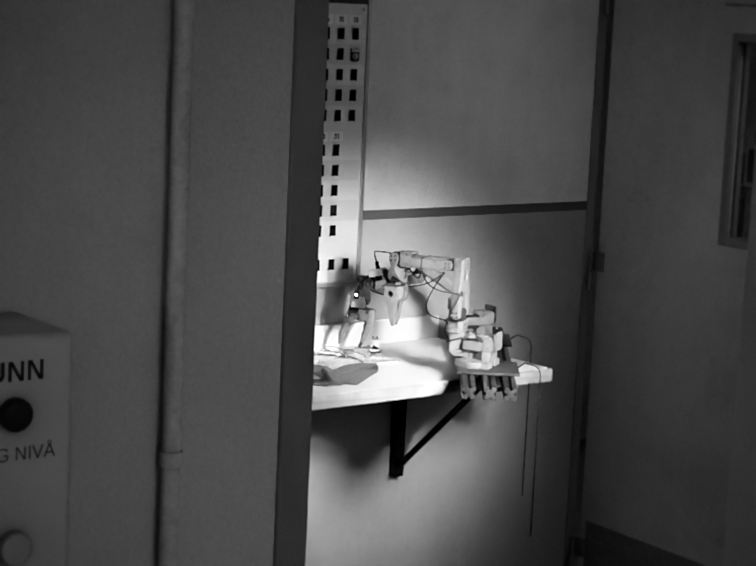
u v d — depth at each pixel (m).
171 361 1.426
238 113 1.450
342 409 4.705
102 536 1.431
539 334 5.095
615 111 5.064
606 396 5.154
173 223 1.410
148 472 1.448
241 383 1.491
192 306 1.450
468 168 4.845
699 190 4.821
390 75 4.639
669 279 4.928
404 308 4.782
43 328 1.288
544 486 5.197
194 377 1.462
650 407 5.013
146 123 1.400
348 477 4.751
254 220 1.475
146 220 1.413
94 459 1.416
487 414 5.020
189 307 1.449
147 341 1.430
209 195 1.445
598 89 5.088
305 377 1.525
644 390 5.029
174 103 1.397
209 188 1.444
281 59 1.467
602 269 5.134
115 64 1.376
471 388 4.107
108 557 1.437
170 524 1.447
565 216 5.088
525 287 5.035
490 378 4.202
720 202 4.762
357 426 4.744
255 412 1.504
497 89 4.866
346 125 4.522
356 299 4.479
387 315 4.750
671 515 4.968
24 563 1.289
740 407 2.564
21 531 1.283
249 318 1.486
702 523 4.875
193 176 1.433
